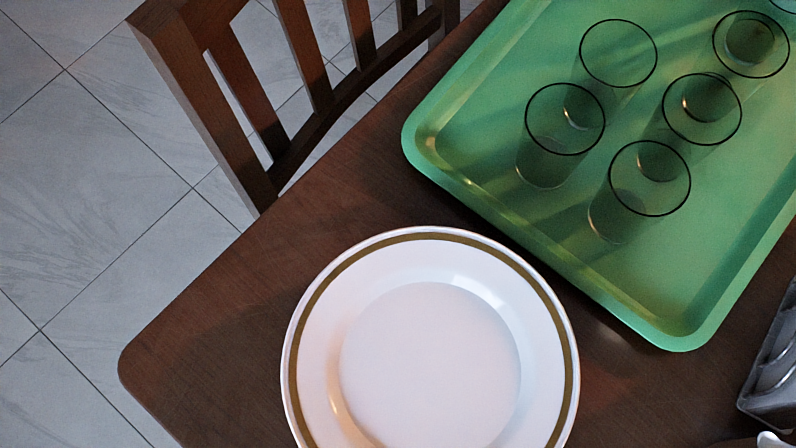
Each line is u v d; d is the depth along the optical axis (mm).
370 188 780
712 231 770
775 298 753
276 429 709
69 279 1525
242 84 832
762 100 813
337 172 785
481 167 786
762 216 769
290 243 762
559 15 840
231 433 707
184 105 768
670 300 748
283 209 772
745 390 723
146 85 1653
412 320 701
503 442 665
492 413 678
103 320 1502
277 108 1642
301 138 996
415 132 776
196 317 739
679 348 715
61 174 1590
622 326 743
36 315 1503
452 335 698
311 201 775
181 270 1534
